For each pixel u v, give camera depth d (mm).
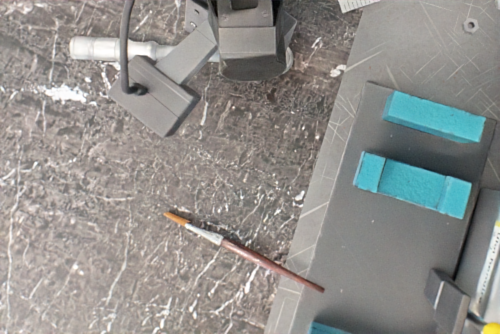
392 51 1028
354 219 983
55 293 988
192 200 1003
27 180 1005
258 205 1002
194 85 1020
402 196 950
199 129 1013
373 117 998
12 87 1019
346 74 1024
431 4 1035
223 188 1004
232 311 987
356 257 977
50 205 1001
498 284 799
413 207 985
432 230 981
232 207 1002
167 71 763
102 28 1028
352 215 983
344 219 983
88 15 1030
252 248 996
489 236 878
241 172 1007
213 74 1022
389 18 1033
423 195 950
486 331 719
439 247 979
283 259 994
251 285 990
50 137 1011
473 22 1017
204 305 987
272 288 990
